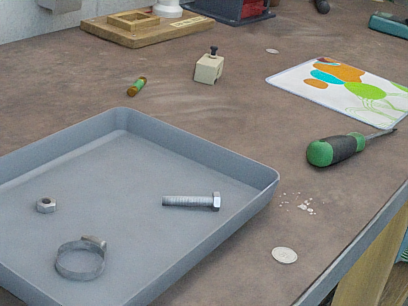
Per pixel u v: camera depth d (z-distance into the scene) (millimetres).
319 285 547
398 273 1746
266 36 1201
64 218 565
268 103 895
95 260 519
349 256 608
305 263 566
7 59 905
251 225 609
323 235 611
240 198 644
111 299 479
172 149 704
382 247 1143
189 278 524
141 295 452
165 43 1069
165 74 936
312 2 1555
